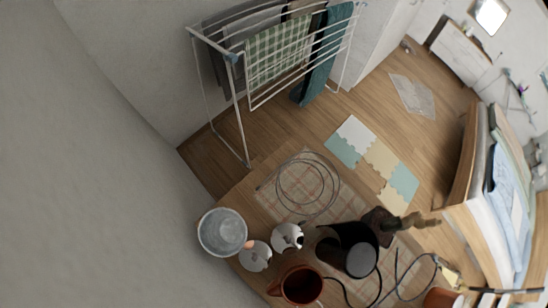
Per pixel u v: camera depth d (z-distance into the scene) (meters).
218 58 0.781
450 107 1.625
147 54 0.636
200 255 0.307
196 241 0.348
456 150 1.392
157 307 0.115
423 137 1.432
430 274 0.346
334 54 0.993
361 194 0.446
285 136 1.398
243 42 0.516
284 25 0.566
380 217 0.351
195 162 1.314
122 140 0.358
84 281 0.069
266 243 0.403
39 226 0.057
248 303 0.282
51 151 0.108
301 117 1.464
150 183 0.358
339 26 0.787
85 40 0.368
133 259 0.143
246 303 0.276
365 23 0.963
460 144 1.424
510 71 0.834
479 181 0.771
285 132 1.411
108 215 0.155
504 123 0.844
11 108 0.053
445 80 1.832
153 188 0.355
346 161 1.320
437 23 1.696
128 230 0.173
